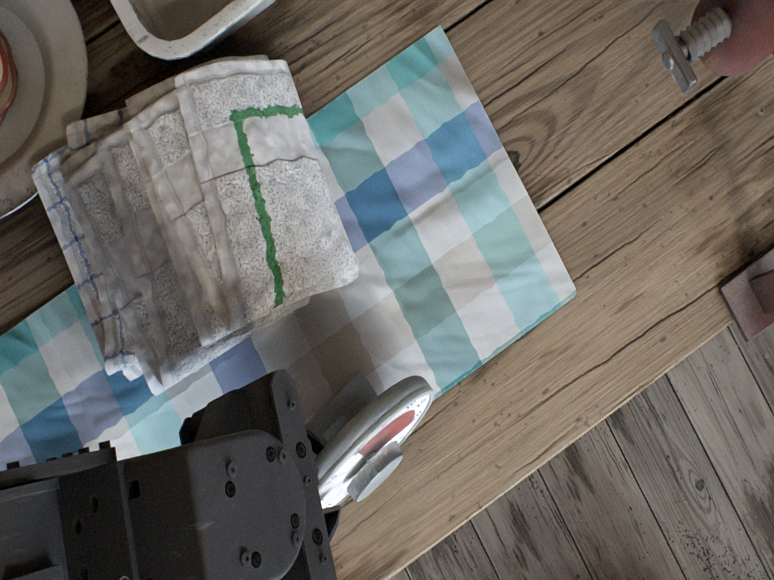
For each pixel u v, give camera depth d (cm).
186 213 61.2
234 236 60.6
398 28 68.6
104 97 68.1
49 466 39.6
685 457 152.1
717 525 151.0
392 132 67.6
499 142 67.5
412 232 66.8
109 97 68.1
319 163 65.6
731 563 150.4
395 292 66.4
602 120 67.8
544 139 67.7
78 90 66.3
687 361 153.6
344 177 67.2
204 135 61.5
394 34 68.5
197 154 61.3
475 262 66.6
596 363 66.1
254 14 67.4
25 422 65.5
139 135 61.9
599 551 150.6
